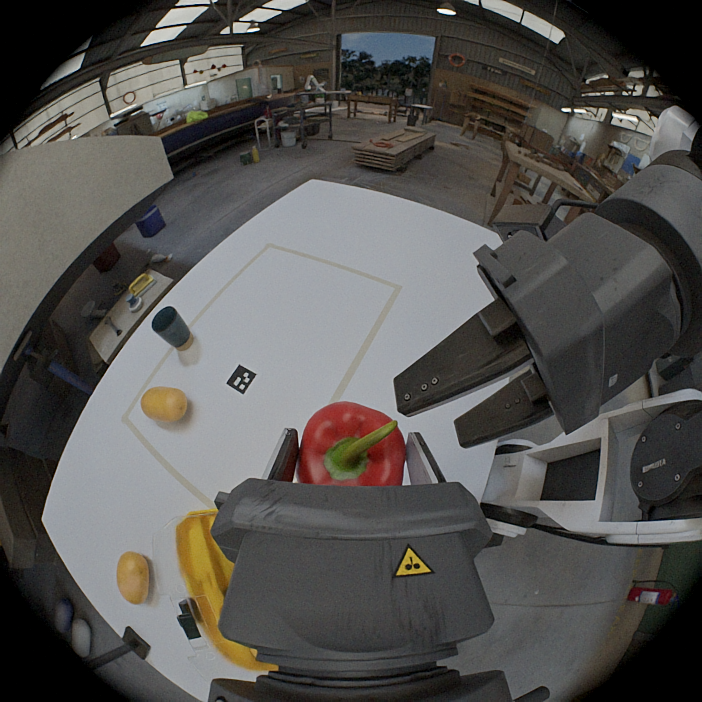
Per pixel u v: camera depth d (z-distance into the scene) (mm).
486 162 3545
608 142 2138
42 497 420
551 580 644
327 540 67
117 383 373
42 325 674
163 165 700
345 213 669
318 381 404
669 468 86
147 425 341
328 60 5772
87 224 502
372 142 2385
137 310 751
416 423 375
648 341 52
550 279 52
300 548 63
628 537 97
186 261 1607
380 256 568
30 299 353
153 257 1577
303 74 6509
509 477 348
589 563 639
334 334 451
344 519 73
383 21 3512
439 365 97
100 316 1275
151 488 288
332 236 603
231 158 3058
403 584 52
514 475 337
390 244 595
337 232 614
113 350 662
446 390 89
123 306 768
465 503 79
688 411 90
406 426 372
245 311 471
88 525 215
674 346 51
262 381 399
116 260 1668
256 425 362
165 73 3563
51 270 417
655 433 122
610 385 71
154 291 807
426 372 101
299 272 530
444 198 2254
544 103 4073
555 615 514
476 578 51
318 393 394
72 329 1259
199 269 537
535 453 317
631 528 98
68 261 484
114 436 319
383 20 3464
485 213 2183
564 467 275
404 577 54
